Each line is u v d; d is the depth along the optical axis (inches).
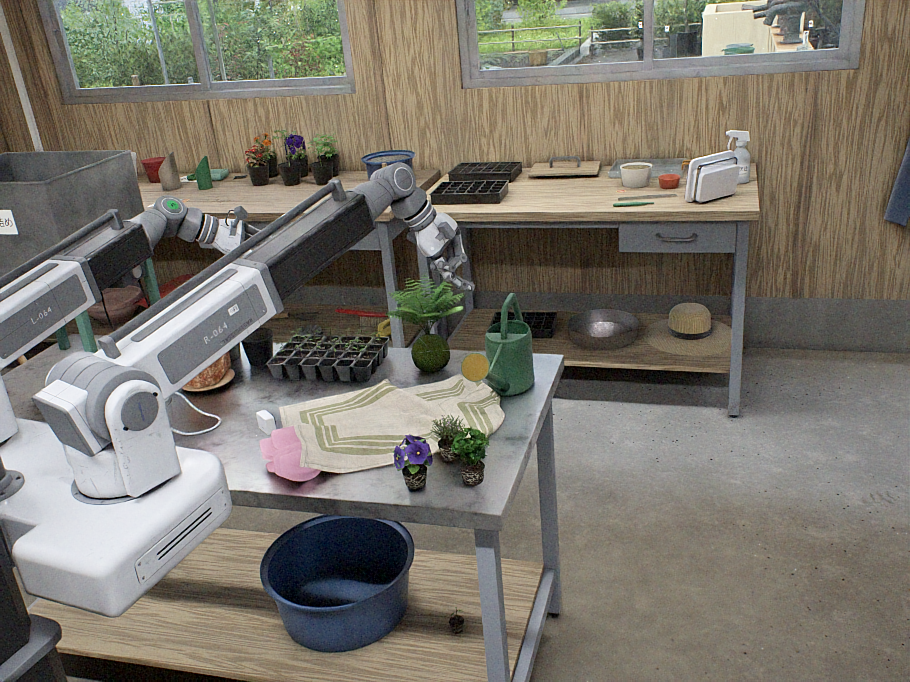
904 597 97.45
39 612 95.93
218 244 71.53
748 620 96.01
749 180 134.18
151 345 48.44
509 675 74.34
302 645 87.34
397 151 156.42
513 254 162.23
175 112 169.12
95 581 43.28
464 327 157.84
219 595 95.77
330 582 95.93
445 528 115.59
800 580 101.13
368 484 69.19
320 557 96.71
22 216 79.40
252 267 53.38
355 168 163.71
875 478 118.12
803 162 141.83
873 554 104.25
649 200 128.94
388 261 140.41
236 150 168.93
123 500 47.97
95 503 47.94
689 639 94.13
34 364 96.96
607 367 139.85
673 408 139.66
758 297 153.13
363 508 67.33
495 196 133.84
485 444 65.93
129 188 88.22
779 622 95.39
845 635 93.00
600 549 109.01
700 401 141.02
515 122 151.94
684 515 113.94
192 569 100.34
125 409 45.64
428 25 149.16
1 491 49.54
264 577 87.90
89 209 82.82
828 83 136.34
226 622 91.73
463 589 93.21
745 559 105.16
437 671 82.99
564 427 137.03
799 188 143.64
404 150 155.72
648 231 127.02
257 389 86.52
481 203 134.84
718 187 125.05
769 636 93.65
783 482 118.91
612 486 121.27
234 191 156.33
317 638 85.50
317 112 161.16
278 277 54.78
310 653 86.57
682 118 144.21
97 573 43.10
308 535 95.37
